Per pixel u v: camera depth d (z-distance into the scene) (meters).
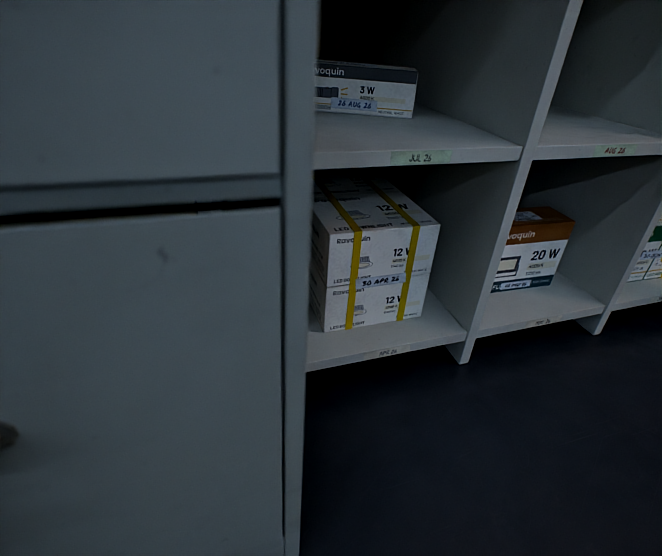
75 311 0.183
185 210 0.541
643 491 0.456
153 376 0.216
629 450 0.500
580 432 0.518
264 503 0.310
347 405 0.529
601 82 0.623
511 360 0.621
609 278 0.647
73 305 0.182
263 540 0.338
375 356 0.539
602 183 0.640
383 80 0.501
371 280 0.531
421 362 0.605
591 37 0.630
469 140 0.448
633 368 0.625
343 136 0.426
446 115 0.560
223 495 0.289
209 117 0.160
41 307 0.177
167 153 0.162
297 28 0.156
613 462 0.485
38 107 0.141
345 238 0.486
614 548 0.403
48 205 0.163
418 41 0.611
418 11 0.603
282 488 0.325
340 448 0.476
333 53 0.697
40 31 0.131
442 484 0.447
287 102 0.169
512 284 0.668
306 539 0.391
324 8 0.658
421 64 0.611
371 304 0.555
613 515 0.431
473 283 0.551
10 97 0.137
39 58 0.135
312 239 0.553
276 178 0.188
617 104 0.604
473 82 0.506
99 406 0.214
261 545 0.345
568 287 0.697
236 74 0.156
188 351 0.215
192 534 0.301
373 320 0.572
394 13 0.669
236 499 0.296
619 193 0.616
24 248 0.163
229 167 0.173
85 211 0.502
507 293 0.668
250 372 0.237
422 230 0.518
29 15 0.128
